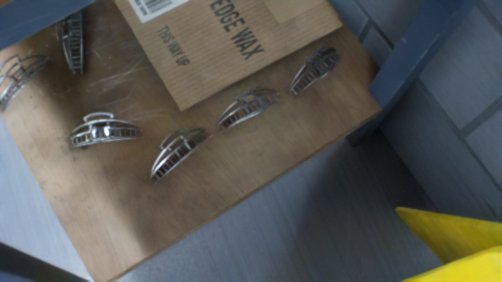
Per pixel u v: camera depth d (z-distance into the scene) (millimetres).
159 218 825
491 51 701
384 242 1039
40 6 219
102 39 902
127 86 881
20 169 1035
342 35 931
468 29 717
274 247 1024
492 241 519
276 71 905
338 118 888
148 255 809
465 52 748
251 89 839
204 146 861
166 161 851
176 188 840
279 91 895
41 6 220
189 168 850
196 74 874
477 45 719
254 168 856
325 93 899
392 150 1092
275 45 897
